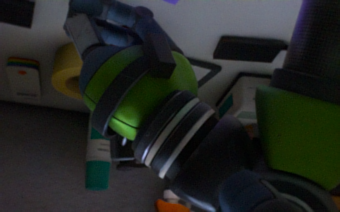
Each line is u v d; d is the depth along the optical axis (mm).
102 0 311
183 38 584
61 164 812
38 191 775
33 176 781
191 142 236
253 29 561
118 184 846
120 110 249
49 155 809
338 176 207
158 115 237
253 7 514
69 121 854
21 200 756
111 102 240
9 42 594
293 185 209
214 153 222
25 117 819
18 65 630
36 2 505
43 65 662
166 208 776
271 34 573
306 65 218
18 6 495
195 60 639
